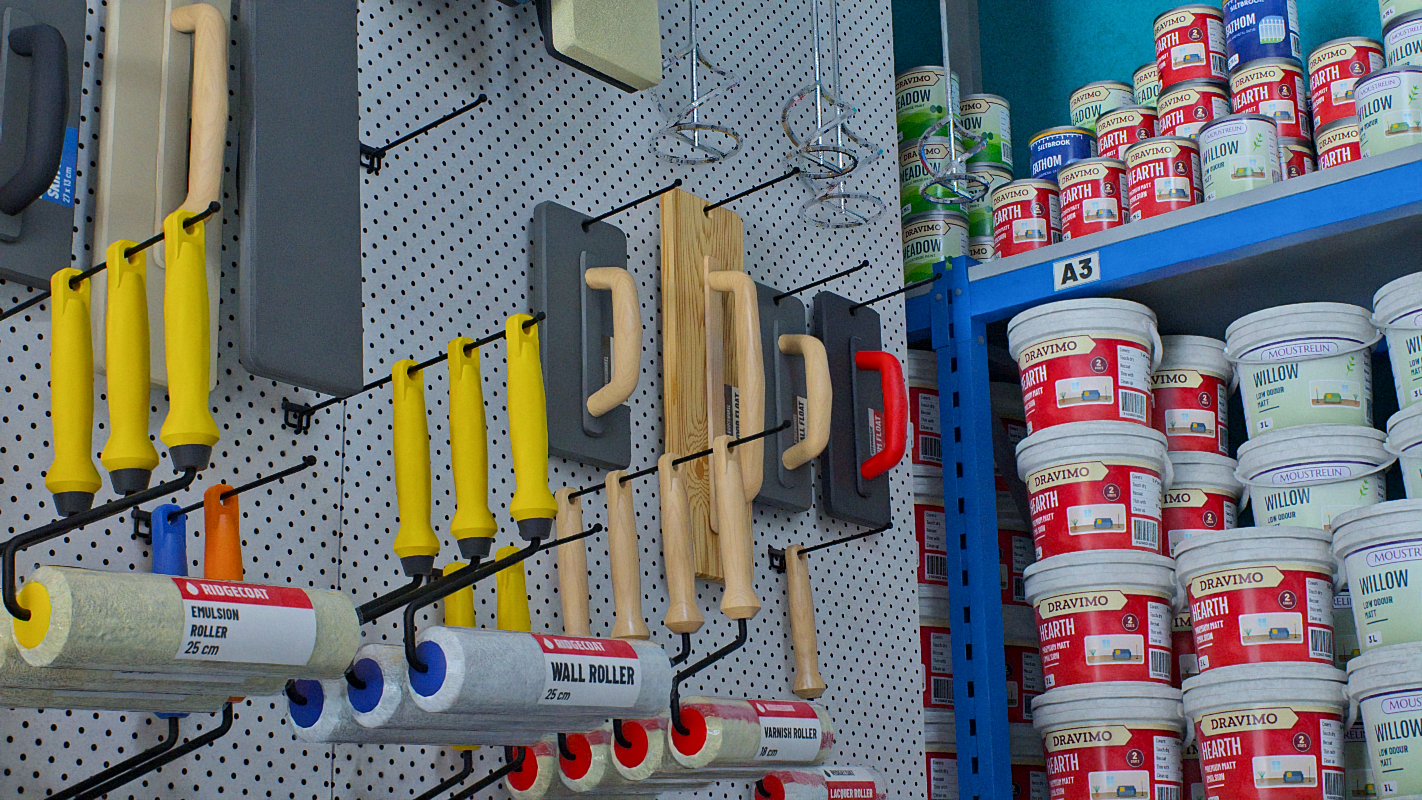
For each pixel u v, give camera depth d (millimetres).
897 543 2594
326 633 1460
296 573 1852
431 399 2022
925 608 2890
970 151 2532
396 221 2032
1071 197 2853
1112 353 2787
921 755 2546
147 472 1479
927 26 3893
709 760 1835
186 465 1430
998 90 3757
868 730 2471
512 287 2142
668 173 2380
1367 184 2552
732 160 2481
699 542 2238
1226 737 2538
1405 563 2436
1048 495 2772
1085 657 2686
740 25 2548
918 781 2530
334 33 1891
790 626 2393
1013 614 3063
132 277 1511
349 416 1936
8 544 1315
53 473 1511
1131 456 2753
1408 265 2875
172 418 1432
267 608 1423
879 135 2746
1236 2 2885
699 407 2285
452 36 2145
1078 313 2789
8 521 1640
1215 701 2545
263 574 1824
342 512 1908
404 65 2082
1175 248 2707
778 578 2393
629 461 2175
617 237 2237
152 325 1734
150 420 1763
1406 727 2398
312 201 1815
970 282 2910
